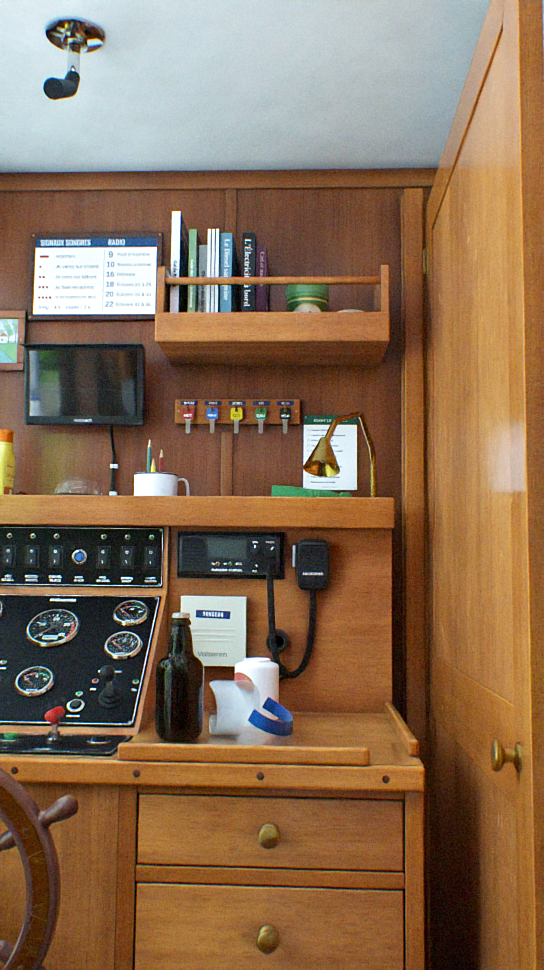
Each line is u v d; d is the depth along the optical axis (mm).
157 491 1695
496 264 1125
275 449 1811
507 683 1046
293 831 1169
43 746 1245
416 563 1734
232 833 1173
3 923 1176
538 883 905
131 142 1758
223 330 1628
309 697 1627
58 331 1859
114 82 1545
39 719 1394
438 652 1605
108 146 1776
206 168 1866
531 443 951
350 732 1408
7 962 1084
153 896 1170
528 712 928
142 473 1702
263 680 1505
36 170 1885
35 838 1095
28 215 1889
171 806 1180
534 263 970
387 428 1804
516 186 1000
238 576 1652
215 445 1818
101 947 1166
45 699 1427
